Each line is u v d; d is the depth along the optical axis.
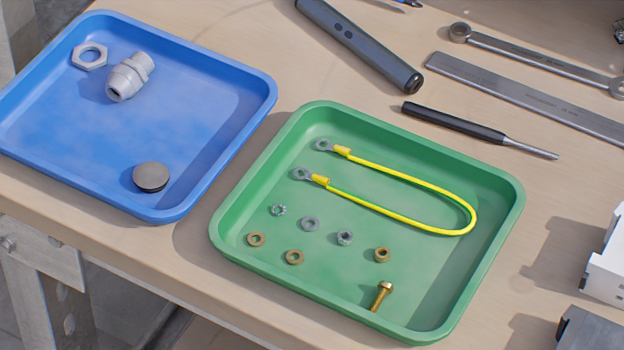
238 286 0.816
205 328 1.296
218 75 0.934
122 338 1.560
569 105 0.924
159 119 0.910
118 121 0.908
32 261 0.944
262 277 0.821
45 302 0.994
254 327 0.810
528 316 0.804
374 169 0.882
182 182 0.870
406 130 0.910
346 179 0.875
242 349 1.280
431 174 0.879
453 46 0.970
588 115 0.918
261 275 0.814
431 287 0.815
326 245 0.836
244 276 0.821
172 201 0.859
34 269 0.963
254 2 1.000
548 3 1.006
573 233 0.850
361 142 0.897
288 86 0.938
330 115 0.900
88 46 0.951
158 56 0.951
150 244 0.837
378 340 0.790
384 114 0.921
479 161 0.862
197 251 0.834
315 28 0.981
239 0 1.001
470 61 0.960
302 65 0.953
